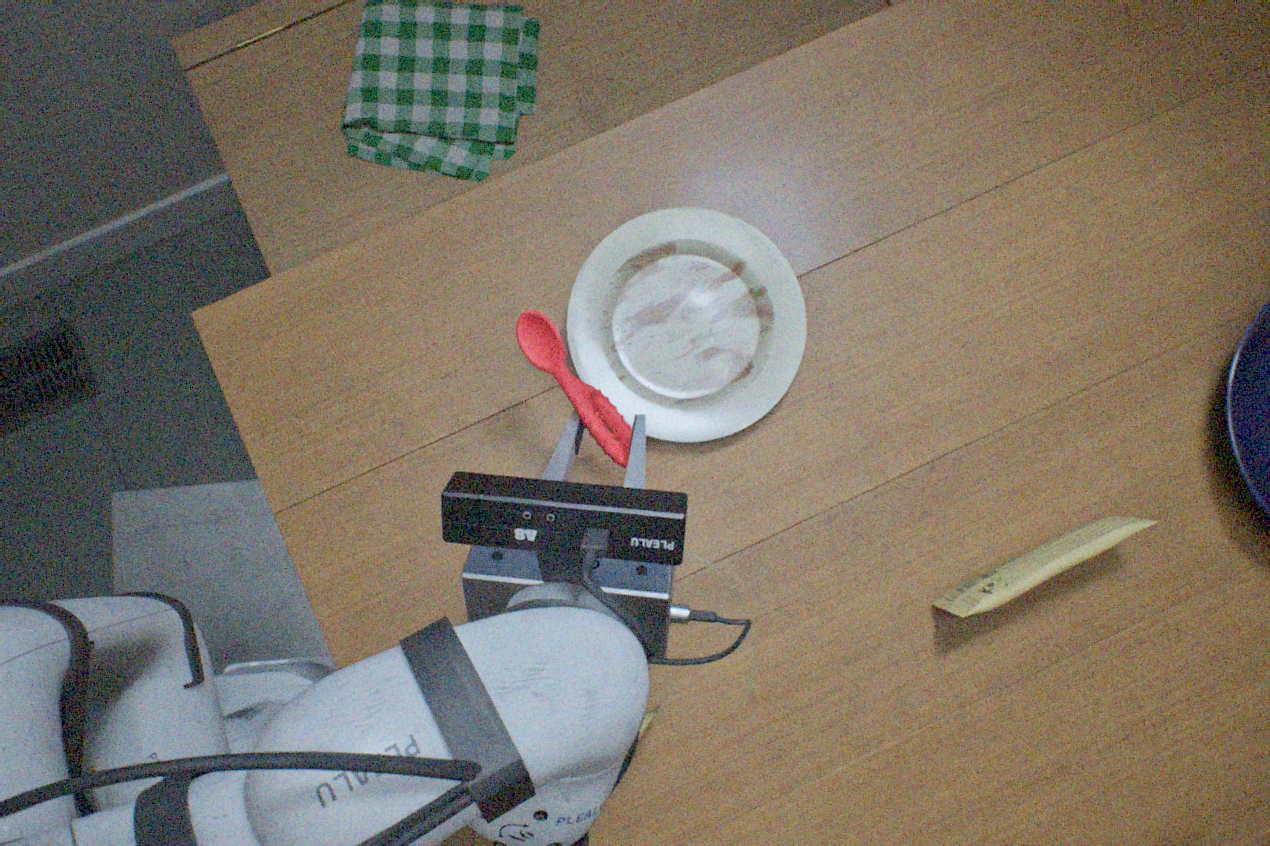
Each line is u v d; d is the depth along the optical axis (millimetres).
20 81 1080
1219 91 770
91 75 1121
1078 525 725
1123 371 742
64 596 1457
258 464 731
